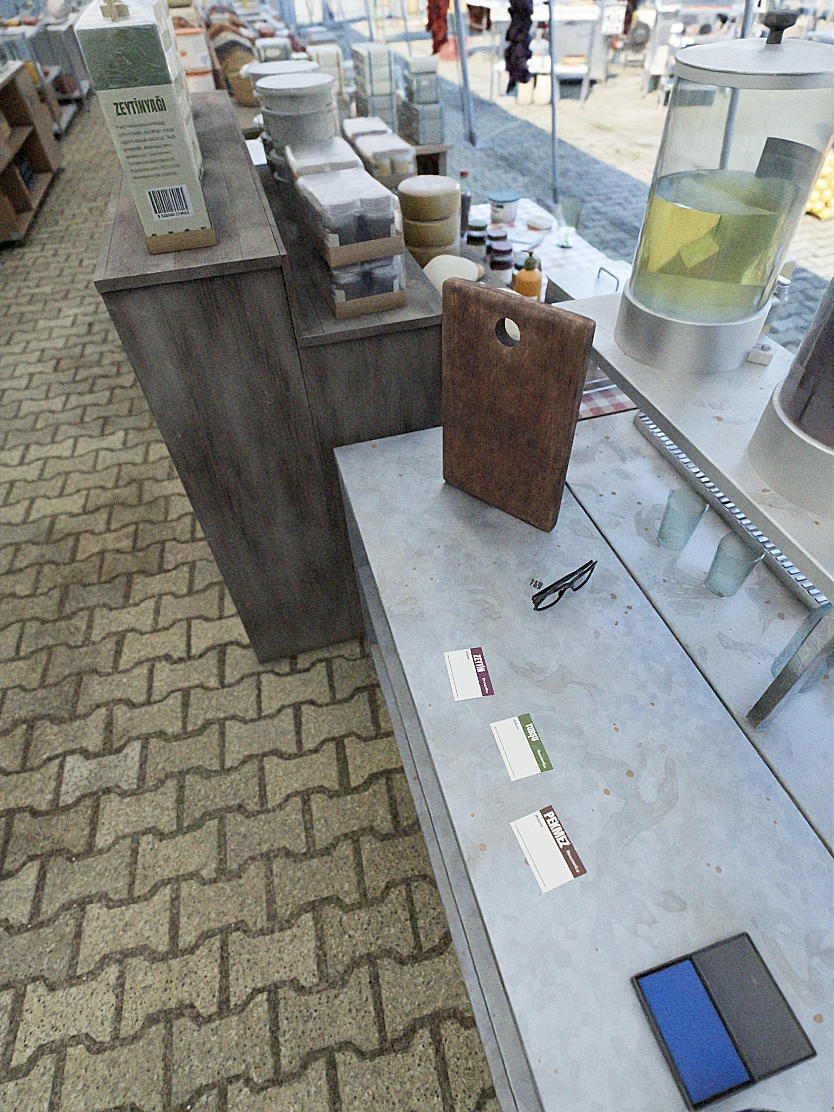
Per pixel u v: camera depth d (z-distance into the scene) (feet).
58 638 6.615
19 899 4.833
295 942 4.572
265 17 28.445
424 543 3.550
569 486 4.271
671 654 2.971
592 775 2.566
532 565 3.404
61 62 27.514
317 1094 3.975
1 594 7.091
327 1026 4.218
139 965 4.501
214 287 3.548
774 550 3.655
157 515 7.957
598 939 2.156
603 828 2.417
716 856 2.333
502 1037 2.885
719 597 3.534
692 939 2.148
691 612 3.465
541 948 2.143
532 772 2.579
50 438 9.255
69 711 5.998
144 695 6.090
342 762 5.553
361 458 4.131
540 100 24.035
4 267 14.100
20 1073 4.100
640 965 2.100
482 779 2.569
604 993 2.048
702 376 3.273
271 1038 4.190
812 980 2.056
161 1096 3.993
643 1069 1.911
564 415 2.952
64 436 9.276
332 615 6.071
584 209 15.641
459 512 3.726
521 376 2.980
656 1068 1.912
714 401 3.105
